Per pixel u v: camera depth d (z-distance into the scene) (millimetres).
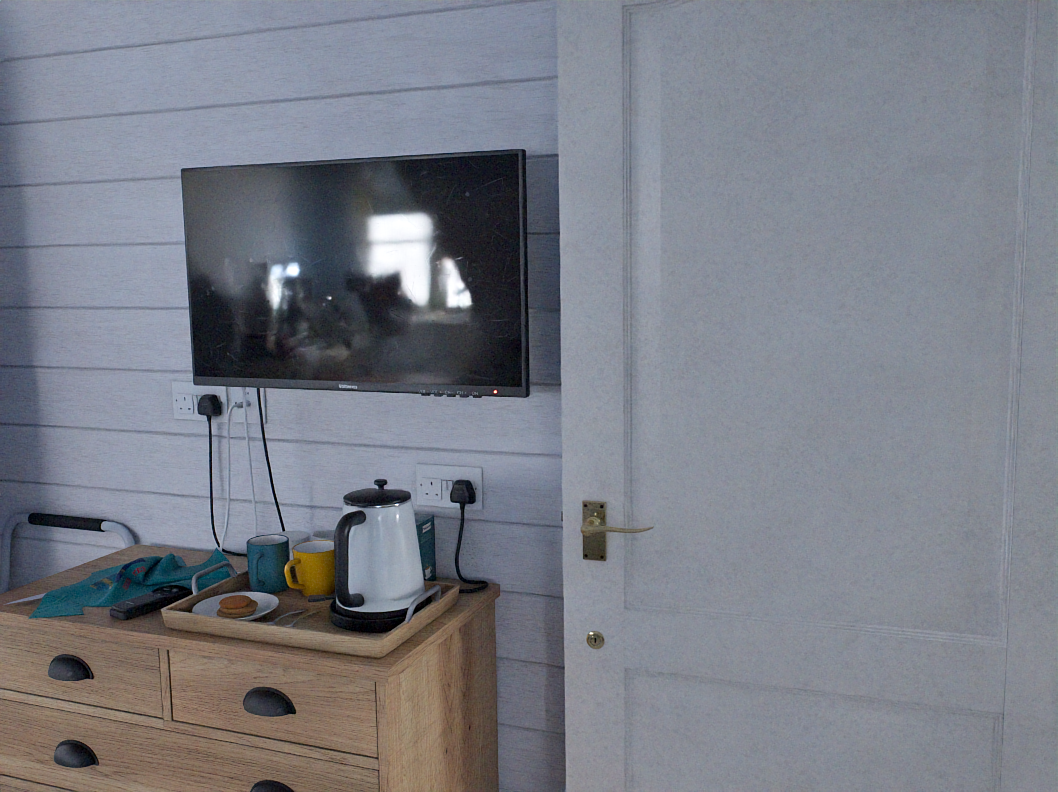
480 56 1919
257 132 2118
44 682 1897
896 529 1599
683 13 1611
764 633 1689
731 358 1650
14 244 2399
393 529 1752
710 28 1594
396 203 1866
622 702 1789
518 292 1801
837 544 1632
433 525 2024
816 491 1632
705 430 1679
